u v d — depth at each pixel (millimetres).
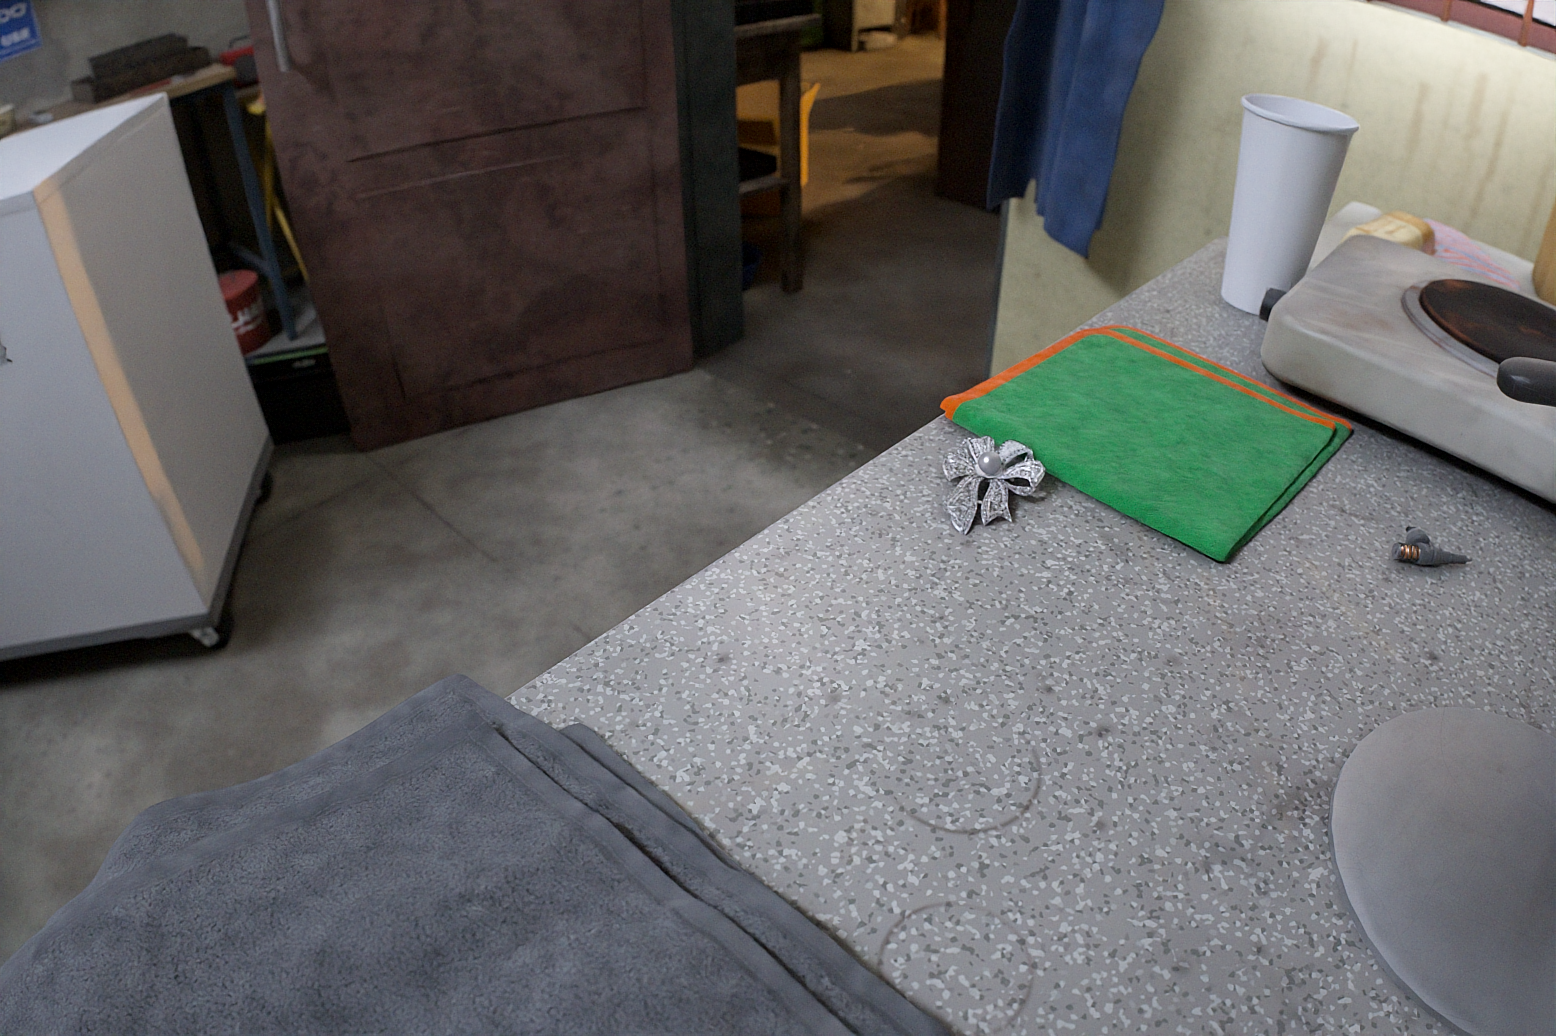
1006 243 1600
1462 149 998
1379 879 298
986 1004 280
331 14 1548
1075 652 402
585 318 2184
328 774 341
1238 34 1138
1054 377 573
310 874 280
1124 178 1382
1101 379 572
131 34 2239
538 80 1806
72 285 1131
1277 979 278
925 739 367
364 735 364
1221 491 480
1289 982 277
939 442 532
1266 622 414
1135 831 329
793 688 389
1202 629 411
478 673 1593
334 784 334
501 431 2201
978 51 3197
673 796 347
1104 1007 276
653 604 430
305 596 1748
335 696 1545
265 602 1733
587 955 264
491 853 298
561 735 356
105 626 1472
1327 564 445
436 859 293
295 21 1528
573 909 283
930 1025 266
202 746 1446
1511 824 309
